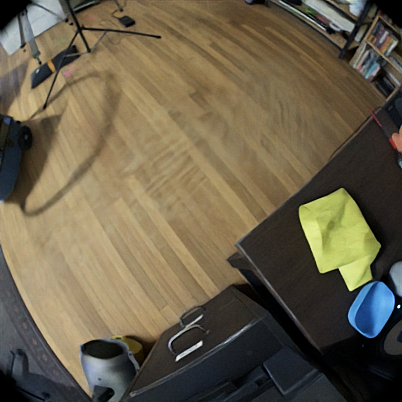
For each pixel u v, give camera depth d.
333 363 0.327
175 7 1.614
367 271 0.358
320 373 0.242
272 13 1.607
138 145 1.251
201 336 0.568
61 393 0.879
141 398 0.369
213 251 1.119
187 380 0.385
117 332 1.016
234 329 0.461
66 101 1.349
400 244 0.388
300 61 1.431
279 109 1.310
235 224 1.149
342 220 0.369
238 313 0.557
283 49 1.459
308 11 1.485
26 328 0.982
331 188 0.418
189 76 1.370
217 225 1.148
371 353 0.284
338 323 0.355
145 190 1.190
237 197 1.180
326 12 1.447
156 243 1.127
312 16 1.434
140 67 1.400
